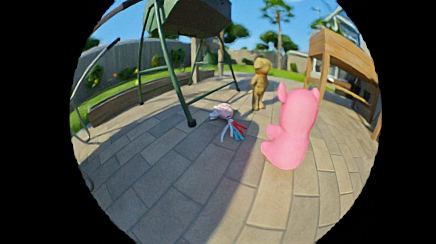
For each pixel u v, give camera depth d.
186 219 0.132
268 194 0.192
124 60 2.642
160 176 0.222
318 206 0.113
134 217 0.085
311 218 0.093
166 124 0.454
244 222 0.134
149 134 0.377
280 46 7.003
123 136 0.334
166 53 0.345
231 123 0.438
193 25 0.487
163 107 0.625
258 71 0.502
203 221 0.135
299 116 0.188
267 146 0.286
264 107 0.646
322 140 0.339
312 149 0.305
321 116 0.548
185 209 0.155
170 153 0.304
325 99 0.973
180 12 0.331
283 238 0.075
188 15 0.384
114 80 2.484
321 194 0.140
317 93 0.206
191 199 0.181
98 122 0.360
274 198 0.179
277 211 0.145
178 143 0.351
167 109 0.598
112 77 2.349
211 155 0.313
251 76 1.963
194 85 1.166
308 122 0.187
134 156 0.258
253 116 0.540
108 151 0.229
